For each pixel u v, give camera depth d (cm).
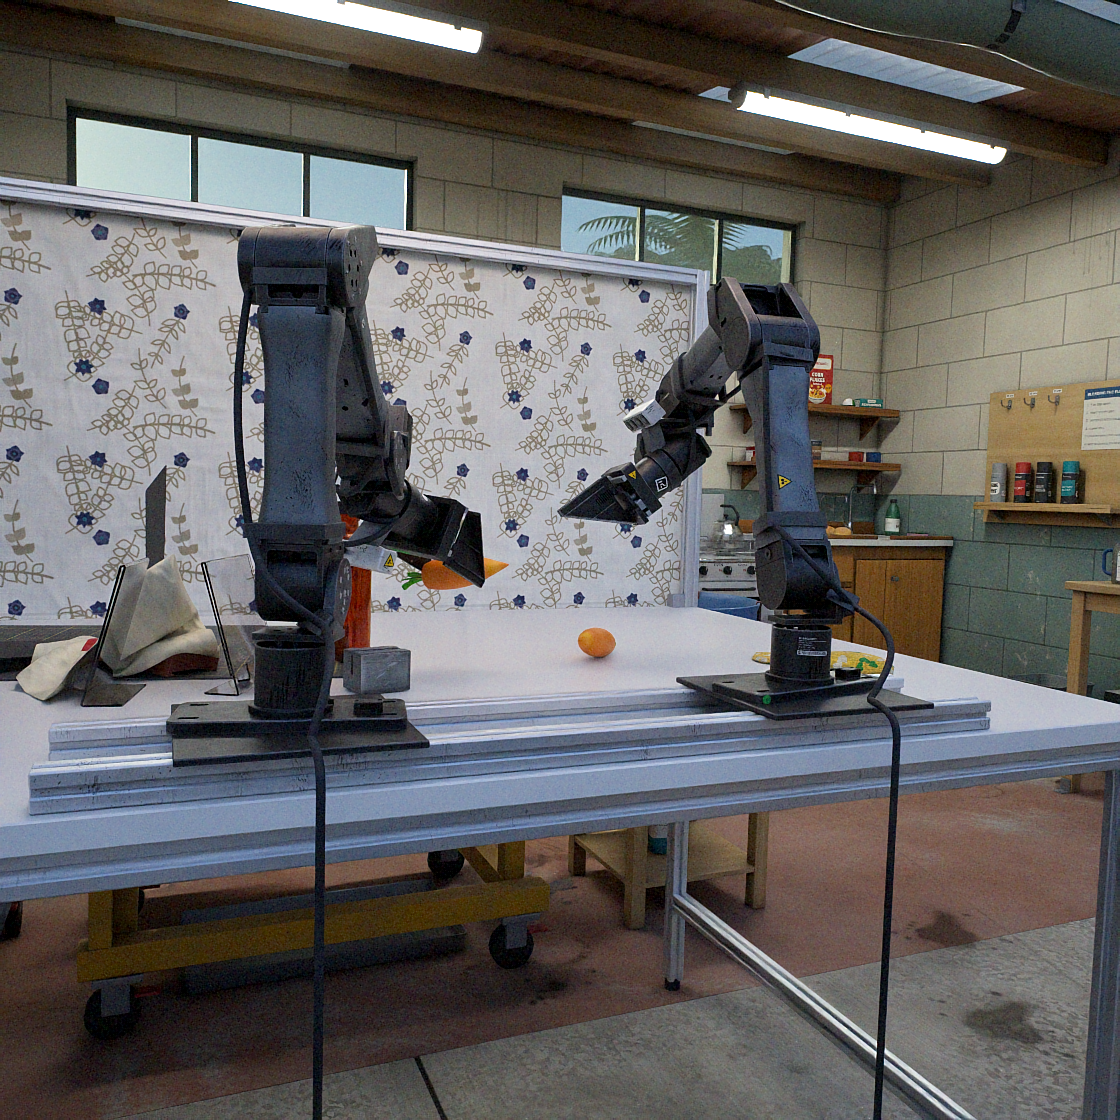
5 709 97.0
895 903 258.3
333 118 412.6
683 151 469.0
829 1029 159.5
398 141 424.0
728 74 334.4
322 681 71.5
